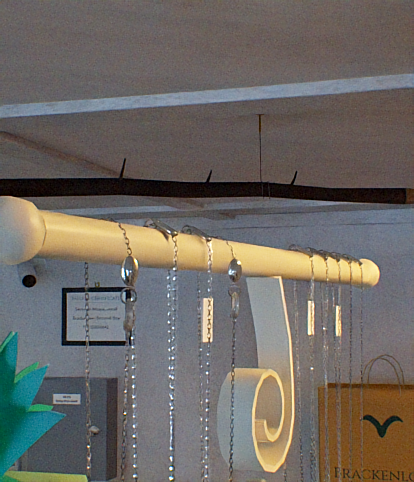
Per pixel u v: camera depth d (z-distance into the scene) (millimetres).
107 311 2904
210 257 351
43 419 640
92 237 281
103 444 2797
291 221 2740
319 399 2486
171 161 1797
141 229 314
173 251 329
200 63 1093
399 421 2429
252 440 386
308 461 2700
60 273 2971
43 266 2976
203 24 946
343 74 1148
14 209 249
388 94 1182
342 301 2701
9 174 1960
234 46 1024
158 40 1001
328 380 2698
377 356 2662
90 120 1330
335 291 2709
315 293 2726
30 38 993
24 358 2988
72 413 2834
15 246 249
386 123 1449
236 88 1212
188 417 2815
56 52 1046
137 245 306
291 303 2745
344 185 2154
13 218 248
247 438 386
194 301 2833
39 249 256
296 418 2718
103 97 1263
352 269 526
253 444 386
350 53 1056
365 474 2444
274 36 989
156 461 2835
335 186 2170
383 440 2437
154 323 2866
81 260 285
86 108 1273
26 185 1343
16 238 248
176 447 2820
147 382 2860
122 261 297
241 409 387
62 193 1346
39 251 261
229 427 389
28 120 1330
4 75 1147
